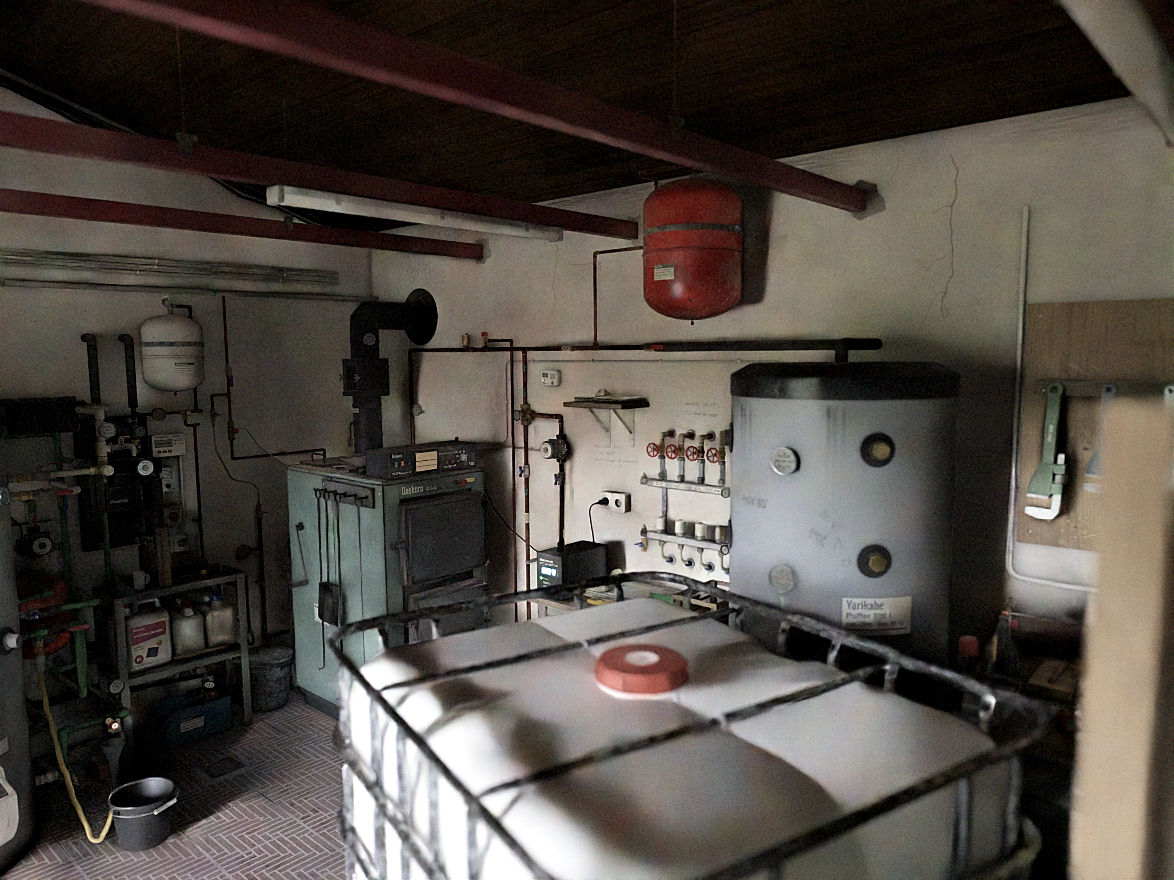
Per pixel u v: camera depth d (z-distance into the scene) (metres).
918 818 1.329
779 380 2.411
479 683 1.726
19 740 3.031
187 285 4.170
